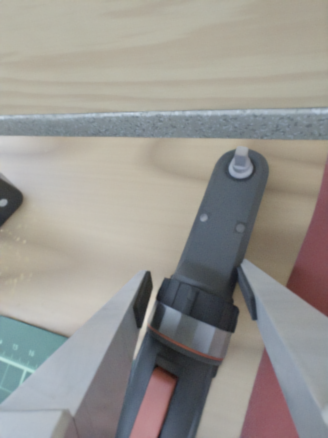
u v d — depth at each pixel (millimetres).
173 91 171
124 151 188
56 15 139
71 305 154
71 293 157
